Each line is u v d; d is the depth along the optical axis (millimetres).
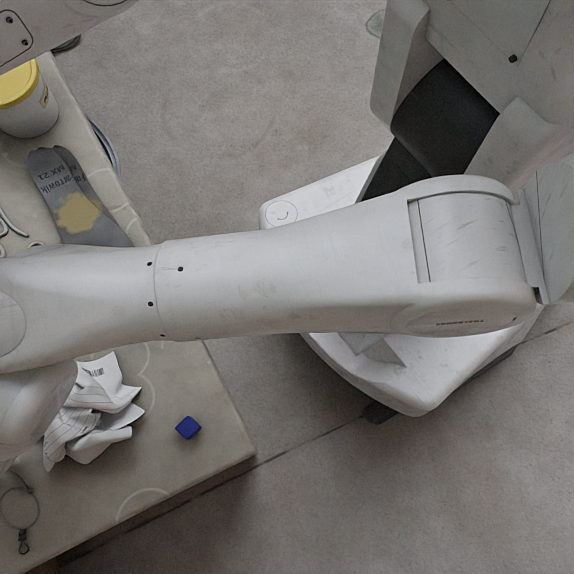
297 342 1523
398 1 530
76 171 787
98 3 355
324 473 1429
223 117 1726
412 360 1126
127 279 401
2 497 675
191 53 1791
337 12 1819
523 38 438
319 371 1500
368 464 1432
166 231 1625
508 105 493
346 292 367
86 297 399
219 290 388
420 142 650
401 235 366
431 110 623
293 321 392
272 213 1224
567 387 1476
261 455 1444
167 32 1813
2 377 435
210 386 703
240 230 1621
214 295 389
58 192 772
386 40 577
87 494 673
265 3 1835
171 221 1633
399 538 1386
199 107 1737
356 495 1413
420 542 1382
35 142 806
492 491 1411
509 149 519
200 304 392
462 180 371
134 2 373
